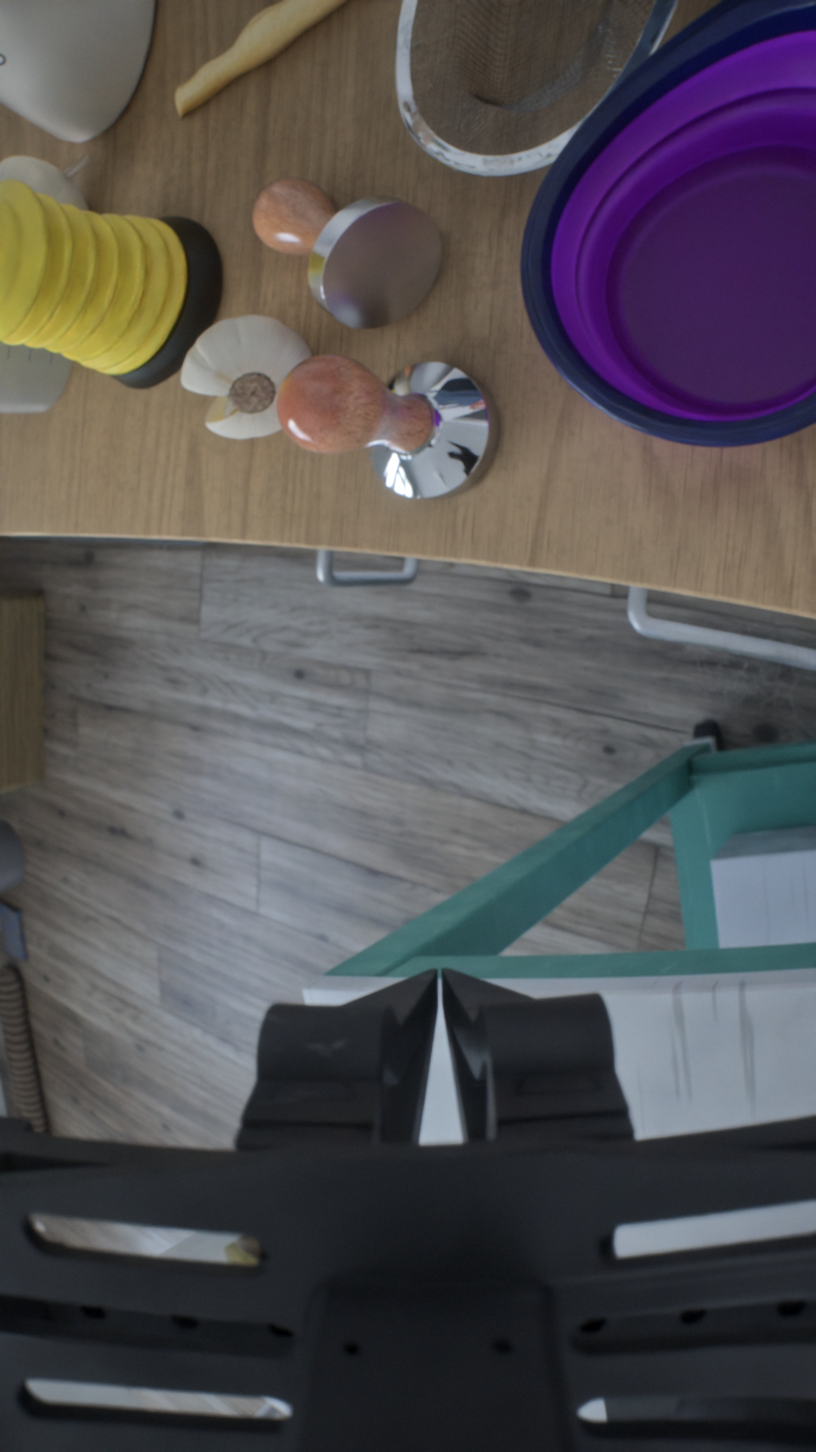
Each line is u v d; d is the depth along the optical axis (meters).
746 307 0.256
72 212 0.331
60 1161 0.106
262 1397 0.094
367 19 0.311
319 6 0.314
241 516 0.404
